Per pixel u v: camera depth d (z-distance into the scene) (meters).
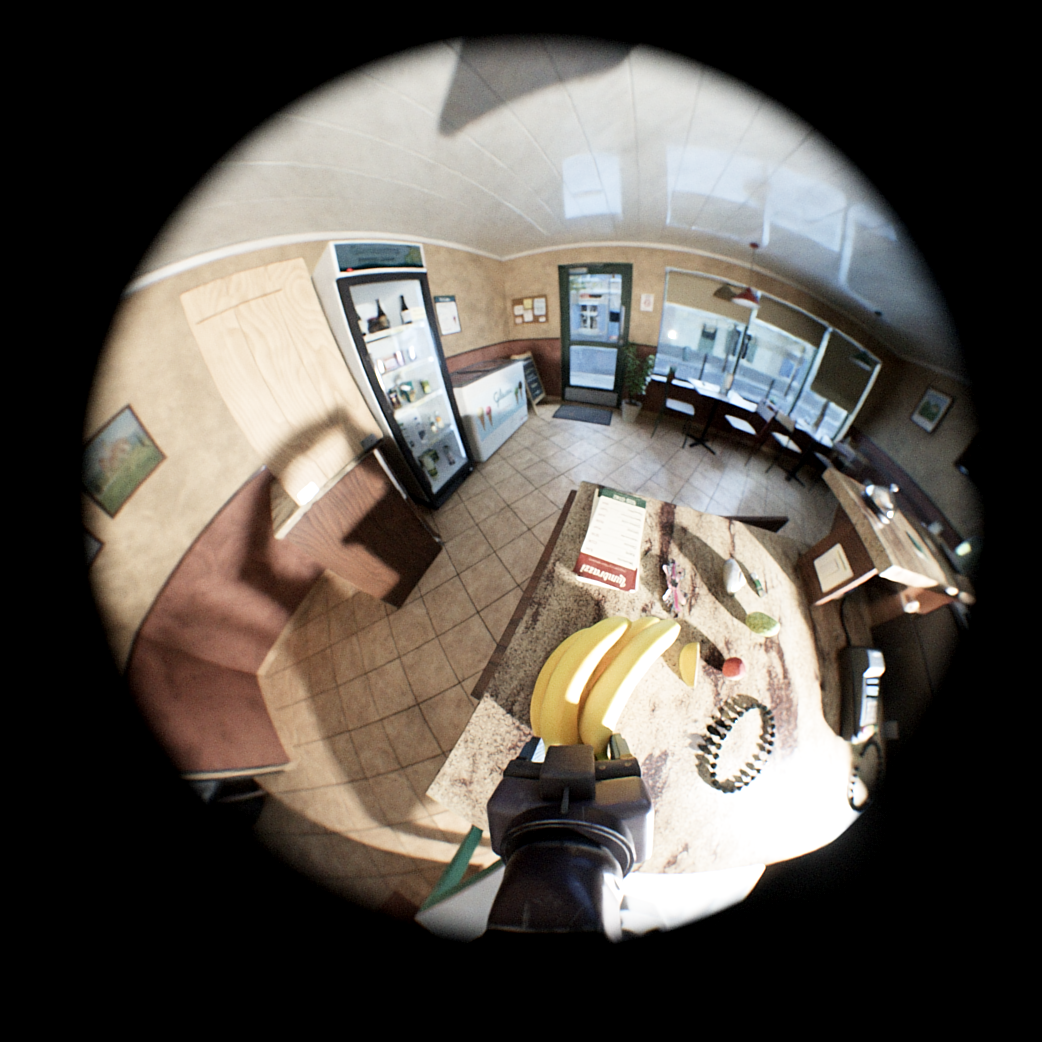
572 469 1.923
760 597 0.210
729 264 0.860
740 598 0.226
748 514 1.313
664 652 0.204
